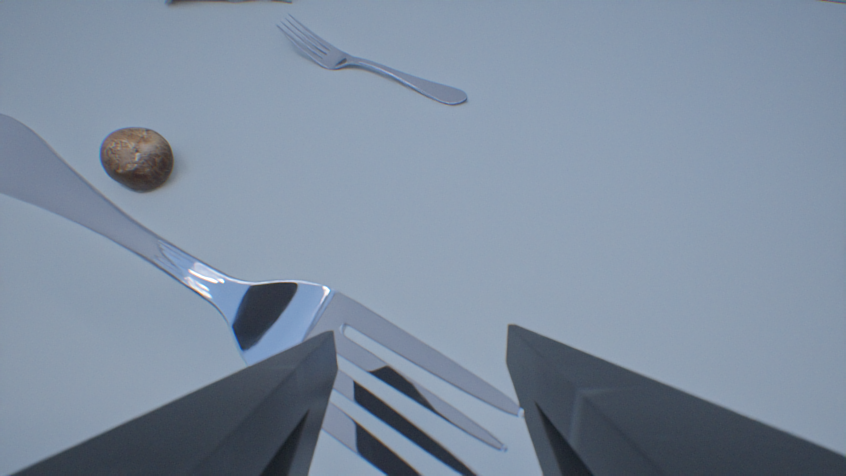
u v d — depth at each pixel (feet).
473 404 0.904
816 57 1.511
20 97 1.352
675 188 1.205
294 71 1.433
